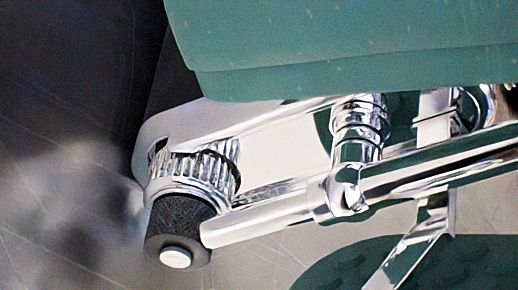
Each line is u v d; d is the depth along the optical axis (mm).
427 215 99
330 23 84
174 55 122
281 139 110
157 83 121
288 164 113
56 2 118
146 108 121
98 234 114
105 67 122
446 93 102
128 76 125
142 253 118
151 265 119
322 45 86
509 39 76
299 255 144
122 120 122
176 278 122
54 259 107
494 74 79
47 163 110
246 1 88
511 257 100
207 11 91
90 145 116
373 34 83
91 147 116
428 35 80
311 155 111
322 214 101
